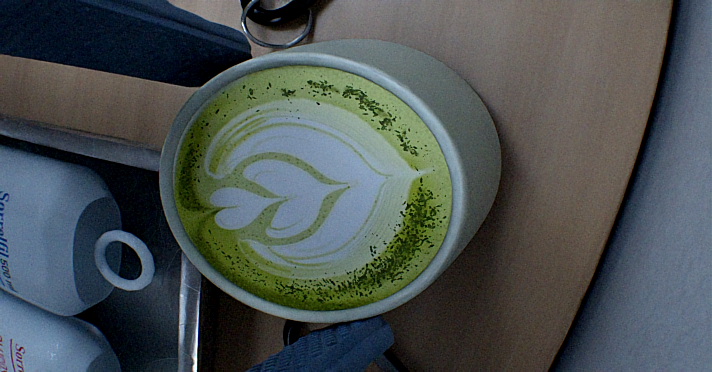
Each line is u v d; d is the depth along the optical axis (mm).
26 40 104
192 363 213
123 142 199
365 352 134
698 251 124
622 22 178
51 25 103
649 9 175
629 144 187
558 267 203
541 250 204
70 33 111
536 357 213
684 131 160
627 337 155
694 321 110
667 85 191
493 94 196
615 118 187
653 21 175
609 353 167
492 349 217
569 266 202
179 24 135
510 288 210
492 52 193
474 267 211
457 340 220
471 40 194
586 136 191
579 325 222
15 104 251
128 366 265
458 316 217
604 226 196
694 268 123
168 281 244
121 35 122
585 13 181
